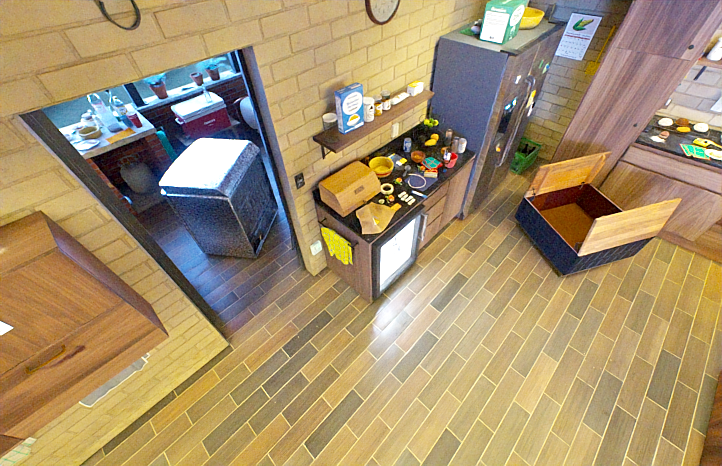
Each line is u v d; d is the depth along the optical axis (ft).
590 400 7.552
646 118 9.186
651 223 8.697
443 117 9.626
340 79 6.753
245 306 9.494
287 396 7.779
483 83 8.148
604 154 9.822
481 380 7.903
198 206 8.904
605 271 9.975
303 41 5.669
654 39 8.234
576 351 8.324
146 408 7.586
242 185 9.278
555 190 10.596
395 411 7.492
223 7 4.512
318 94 6.541
